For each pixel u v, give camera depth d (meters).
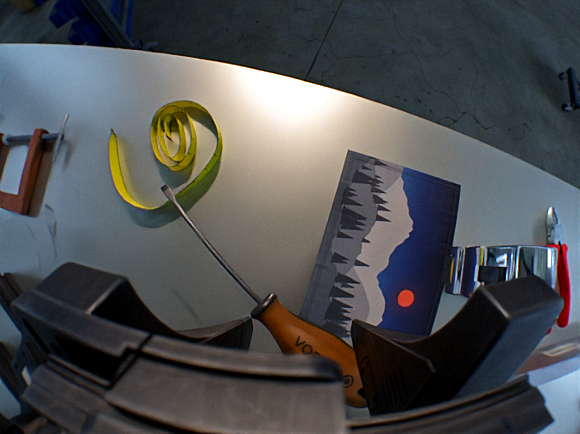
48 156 0.224
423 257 0.211
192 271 0.201
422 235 0.217
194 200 0.220
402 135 0.249
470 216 0.227
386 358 0.075
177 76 0.262
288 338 0.112
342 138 0.245
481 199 0.233
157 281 0.195
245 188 0.226
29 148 0.207
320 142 0.243
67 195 0.212
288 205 0.224
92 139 0.234
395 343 0.071
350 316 0.194
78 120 0.241
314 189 0.229
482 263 0.160
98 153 0.229
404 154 0.243
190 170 0.229
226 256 0.207
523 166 0.248
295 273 0.206
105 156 0.229
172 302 0.191
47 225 0.198
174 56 0.272
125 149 0.232
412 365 0.056
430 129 0.254
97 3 0.754
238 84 0.260
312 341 0.112
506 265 0.141
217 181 0.227
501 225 0.225
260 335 0.188
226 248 0.209
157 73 0.263
